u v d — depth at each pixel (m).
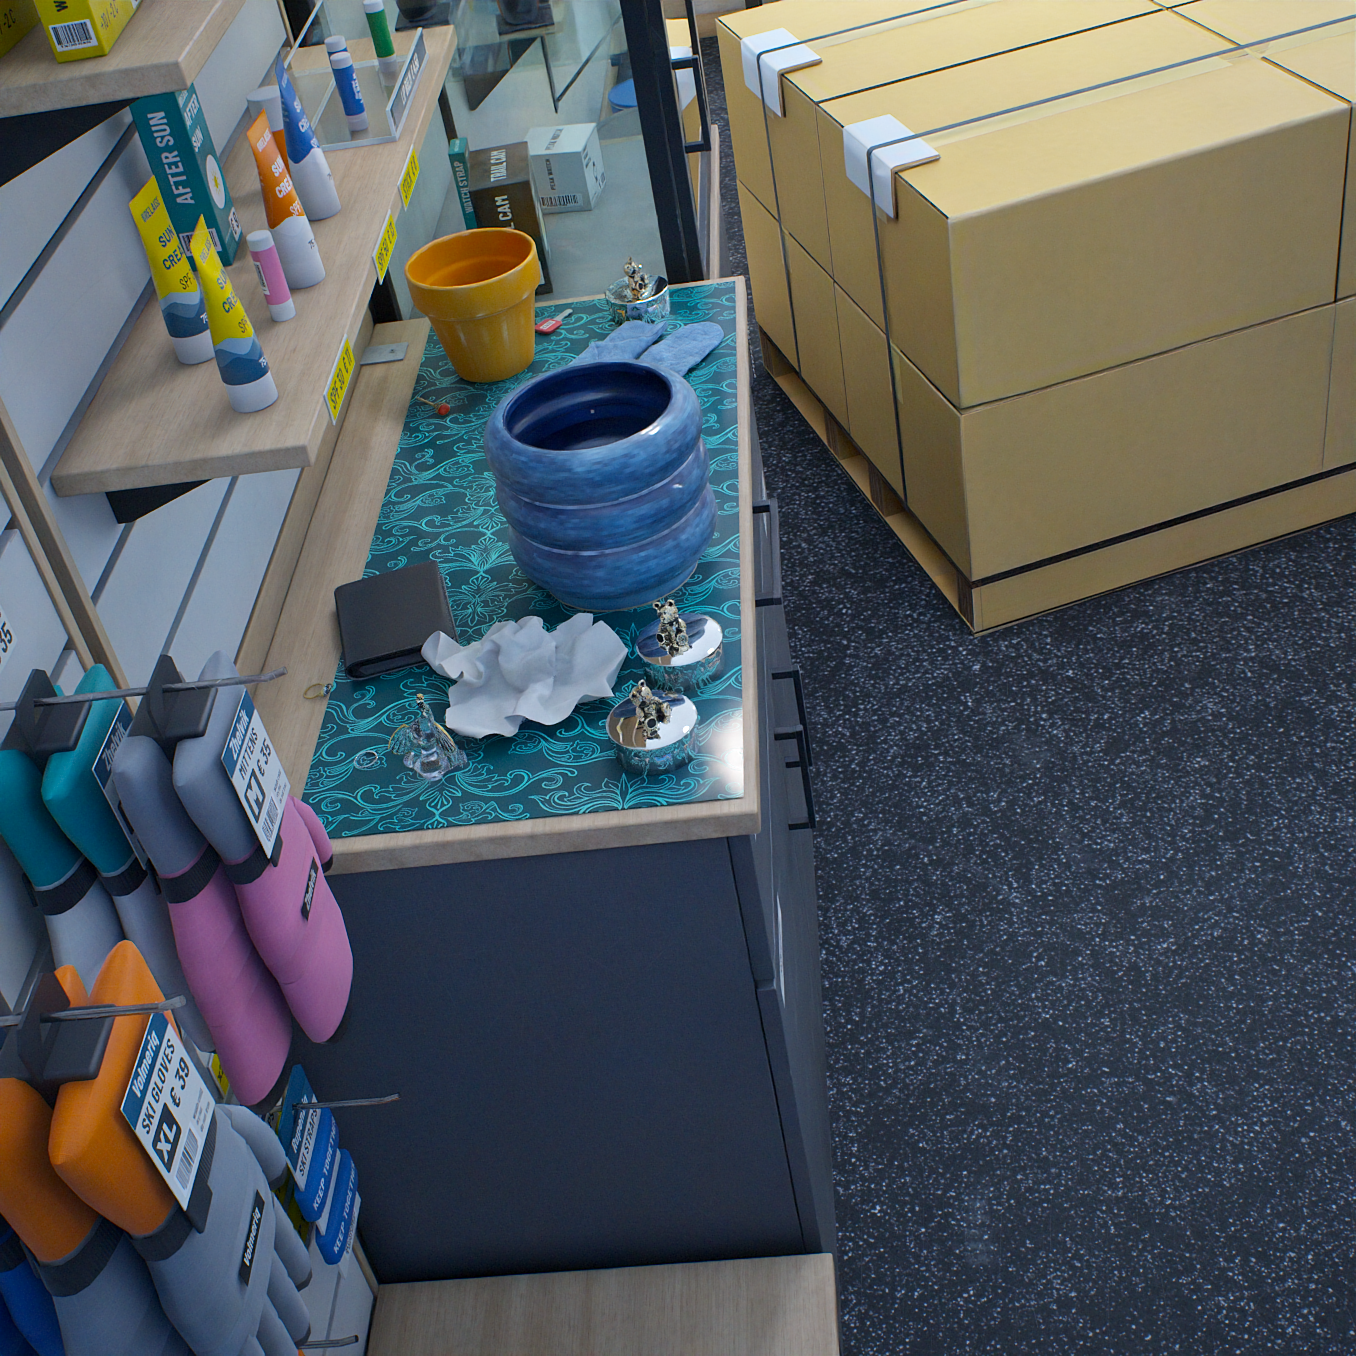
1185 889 2.342
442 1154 1.605
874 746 2.660
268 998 1.157
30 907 1.108
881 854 2.479
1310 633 2.709
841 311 2.975
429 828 1.368
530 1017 1.485
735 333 1.927
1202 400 2.686
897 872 2.447
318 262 1.371
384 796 1.405
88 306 1.292
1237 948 2.251
